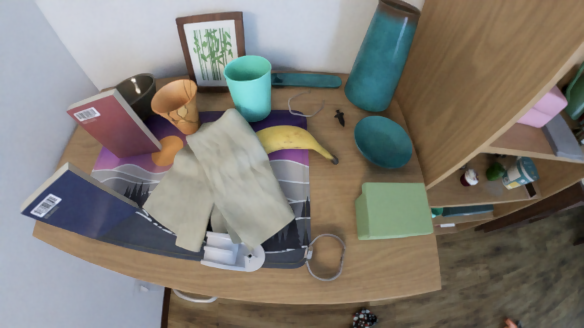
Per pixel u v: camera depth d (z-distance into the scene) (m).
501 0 0.110
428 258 0.240
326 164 0.322
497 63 0.145
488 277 0.794
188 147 0.332
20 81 0.228
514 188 0.441
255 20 0.342
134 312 0.596
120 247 0.260
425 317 0.759
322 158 0.327
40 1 0.200
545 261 0.728
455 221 0.677
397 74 0.297
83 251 0.252
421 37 0.290
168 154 0.339
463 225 0.867
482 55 0.165
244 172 0.279
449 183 0.469
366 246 0.258
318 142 0.343
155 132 0.366
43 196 0.149
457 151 0.234
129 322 0.553
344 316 0.816
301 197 0.295
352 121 0.364
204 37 0.320
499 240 0.892
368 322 0.788
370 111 0.371
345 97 0.395
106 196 0.224
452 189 0.460
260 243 0.246
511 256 0.822
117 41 0.353
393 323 0.770
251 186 0.273
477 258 0.866
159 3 0.293
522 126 0.216
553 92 0.146
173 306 0.847
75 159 0.348
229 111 0.298
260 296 0.232
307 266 0.237
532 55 0.096
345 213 0.283
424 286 0.222
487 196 0.440
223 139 0.302
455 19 0.195
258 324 0.815
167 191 0.299
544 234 0.829
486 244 0.897
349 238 0.265
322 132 0.353
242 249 0.257
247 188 0.271
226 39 0.321
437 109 0.276
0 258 0.177
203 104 0.398
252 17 0.336
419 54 0.306
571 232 0.757
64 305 0.313
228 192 0.268
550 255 0.735
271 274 0.246
